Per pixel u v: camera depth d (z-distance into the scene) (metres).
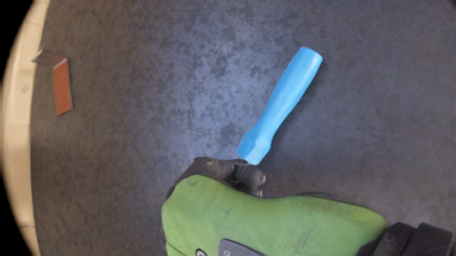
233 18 0.229
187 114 0.244
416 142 0.176
